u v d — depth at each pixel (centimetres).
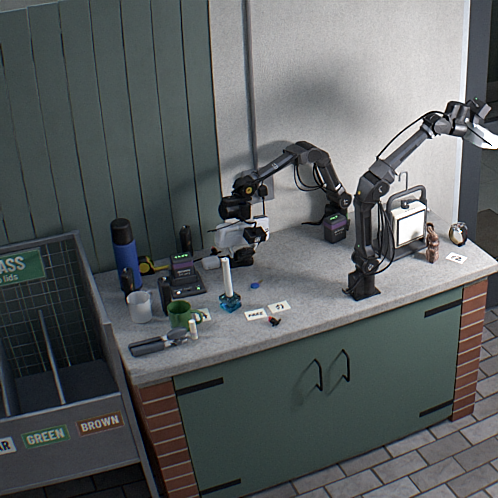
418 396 272.8
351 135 287.2
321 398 246.5
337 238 275.7
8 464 187.7
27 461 191.0
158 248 258.8
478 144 243.3
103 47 227.5
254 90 259.8
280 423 240.5
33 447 190.9
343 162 289.2
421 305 256.8
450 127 242.2
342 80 277.5
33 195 227.9
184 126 250.9
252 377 227.7
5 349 236.7
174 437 218.5
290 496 249.0
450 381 279.7
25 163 223.5
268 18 254.2
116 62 231.3
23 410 224.6
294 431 245.2
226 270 229.0
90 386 241.6
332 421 253.2
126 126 239.6
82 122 230.4
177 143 251.4
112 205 244.5
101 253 247.2
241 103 258.6
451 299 263.8
